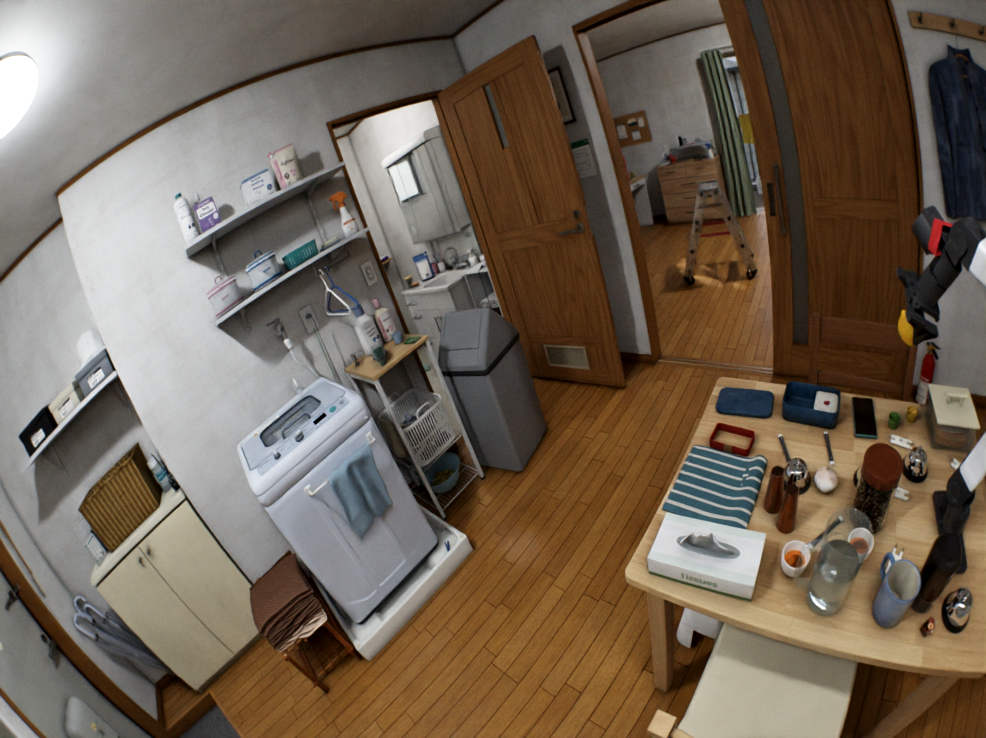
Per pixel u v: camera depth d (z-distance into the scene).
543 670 1.256
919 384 1.170
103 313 1.139
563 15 1.754
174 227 1.354
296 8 1.124
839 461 0.677
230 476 1.655
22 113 0.311
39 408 1.022
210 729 1.303
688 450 0.949
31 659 0.501
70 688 0.684
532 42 1.695
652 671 1.093
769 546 0.633
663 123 4.747
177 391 1.447
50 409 0.949
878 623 0.369
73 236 0.964
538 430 2.375
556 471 2.145
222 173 1.482
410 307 3.641
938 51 0.471
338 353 2.045
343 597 1.522
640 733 0.929
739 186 4.257
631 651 1.189
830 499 0.625
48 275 1.018
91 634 1.039
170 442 1.427
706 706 0.617
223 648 1.559
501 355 2.067
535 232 2.371
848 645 0.387
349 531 1.536
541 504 1.985
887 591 0.354
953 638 0.223
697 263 3.715
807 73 1.101
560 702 1.128
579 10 1.679
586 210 2.074
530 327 2.832
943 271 0.329
